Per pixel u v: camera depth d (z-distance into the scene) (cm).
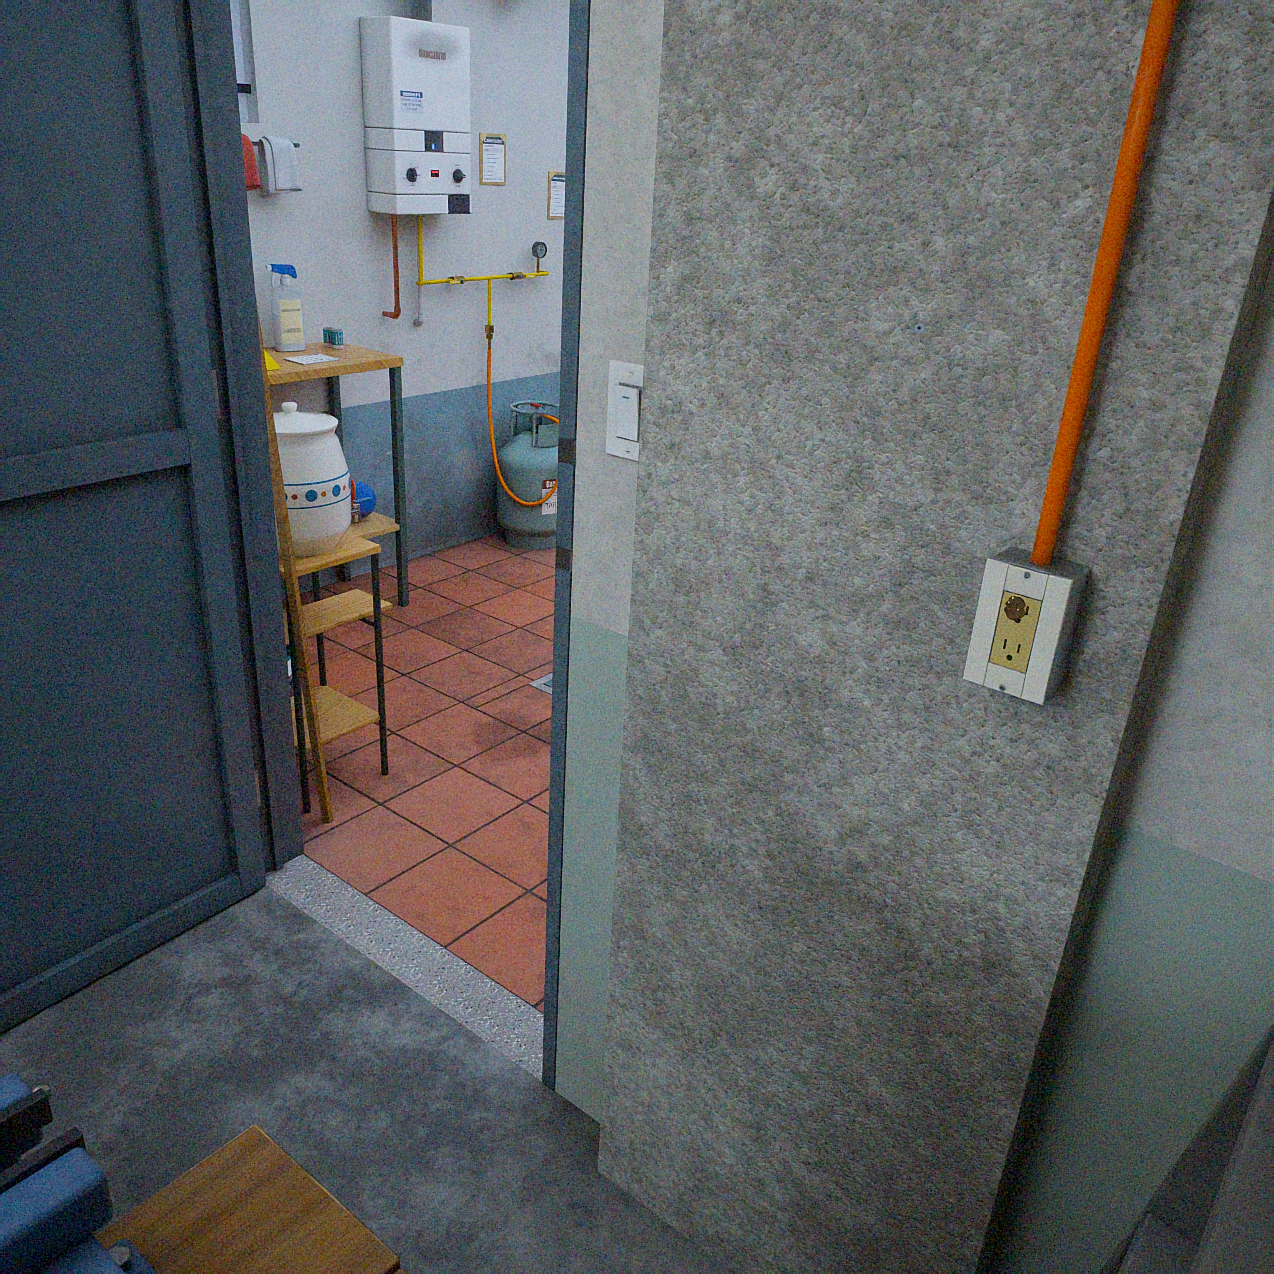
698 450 120.3
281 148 318.7
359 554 248.8
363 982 210.2
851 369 106.0
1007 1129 121.1
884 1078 130.3
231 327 194.1
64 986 200.6
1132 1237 89.7
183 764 210.1
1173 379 88.5
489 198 397.1
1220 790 103.1
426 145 360.8
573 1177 173.3
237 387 198.5
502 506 430.2
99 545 183.4
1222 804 103.4
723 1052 147.1
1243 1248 59.0
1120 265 88.5
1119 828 110.5
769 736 125.9
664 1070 156.2
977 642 100.3
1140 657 96.7
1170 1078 115.1
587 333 134.9
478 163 388.4
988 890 113.6
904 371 102.7
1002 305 95.3
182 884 218.3
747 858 133.8
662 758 137.9
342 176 347.4
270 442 214.9
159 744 204.4
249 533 208.5
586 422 139.3
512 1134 180.1
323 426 235.6
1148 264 87.2
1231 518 95.7
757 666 124.0
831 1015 132.7
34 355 166.2
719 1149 153.7
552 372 451.0
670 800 139.2
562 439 142.4
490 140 388.8
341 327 364.0
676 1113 157.4
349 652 341.7
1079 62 86.1
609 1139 169.8
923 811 115.8
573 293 134.1
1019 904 111.8
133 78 166.2
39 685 182.1
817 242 104.3
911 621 110.0
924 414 102.7
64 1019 197.6
